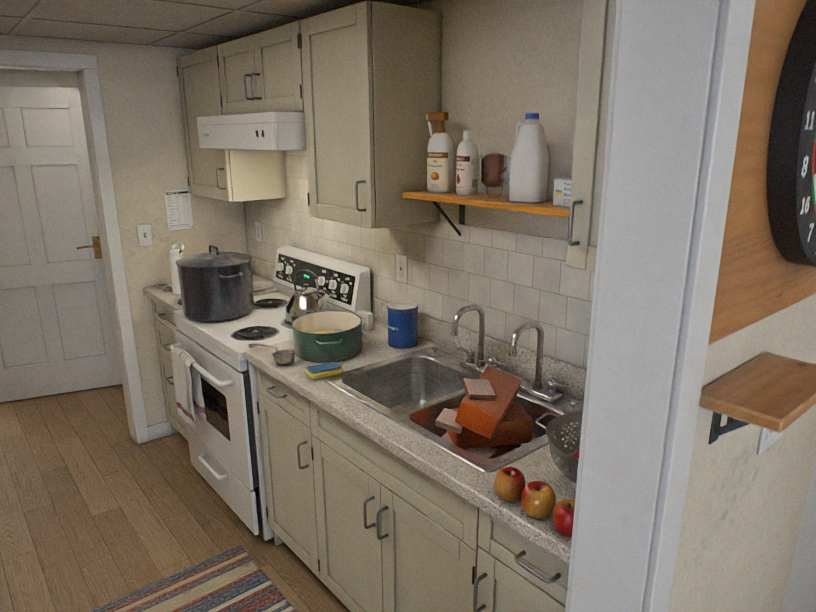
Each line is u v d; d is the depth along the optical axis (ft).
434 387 7.239
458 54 6.639
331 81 6.847
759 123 2.534
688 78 2.303
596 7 4.156
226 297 8.694
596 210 4.487
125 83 9.869
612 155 2.614
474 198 6.112
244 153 9.602
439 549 5.290
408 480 5.470
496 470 4.835
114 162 10.022
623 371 2.771
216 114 9.456
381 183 6.673
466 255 7.091
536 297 6.382
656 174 2.475
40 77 12.367
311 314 7.739
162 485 9.950
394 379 7.195
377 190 6.658
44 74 12.401
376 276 8.600
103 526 8.892
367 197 6.672
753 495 3.737
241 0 6.755
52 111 12.088
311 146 7.386
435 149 6.595
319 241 9.656
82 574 7.904
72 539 8.599
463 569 5.026
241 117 7.808
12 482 10.025
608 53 4.179
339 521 6.701
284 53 7.531
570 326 6.105
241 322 8.796
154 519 9.060
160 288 10.622
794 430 4.017
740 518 3.667
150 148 10.339
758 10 2.314
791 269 3.177
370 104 6.367
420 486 5.339
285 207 10.333
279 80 7.748
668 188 2.446
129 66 9.852
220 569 7.984
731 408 2.632
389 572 5.995
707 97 2.270
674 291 2.508
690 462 2.826
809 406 2.690
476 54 6.439
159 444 11.282
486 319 7.028
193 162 10.580
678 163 2.395
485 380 5.630
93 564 8.093
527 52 5.926
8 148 11.903
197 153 10.360
